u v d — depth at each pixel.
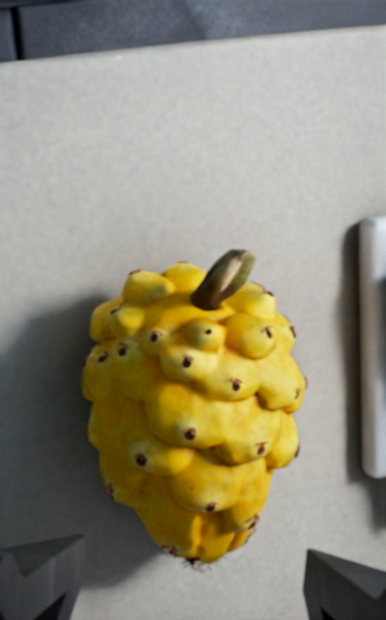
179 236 0.378
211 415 0.315
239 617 0.420
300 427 0.417
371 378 0.418
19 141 0.345
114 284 0.370
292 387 0.326
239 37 0.379
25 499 0.368
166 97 0.367
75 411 0.371
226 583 0.414
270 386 0.321
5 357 0.356
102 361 0.331
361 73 0.402
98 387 0.329
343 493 0.434
